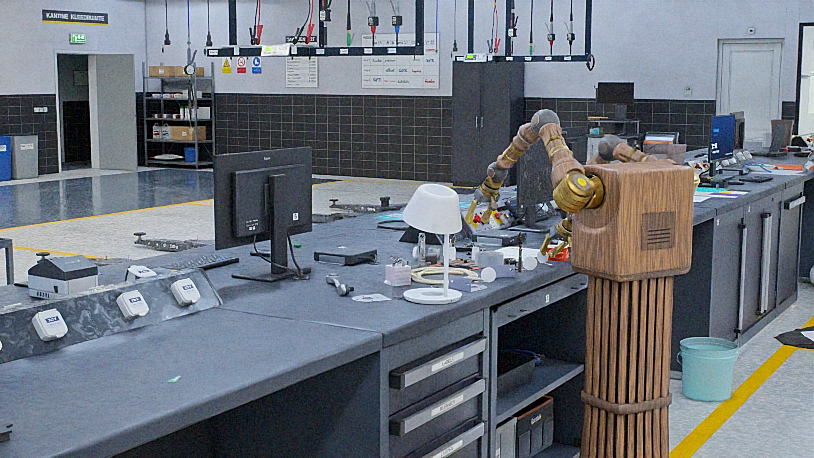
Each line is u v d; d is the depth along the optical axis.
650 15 15.343
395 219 5.399
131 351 2.815
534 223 5.115
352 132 18.244
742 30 14.699
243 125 19.465
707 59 14.995
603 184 3.388
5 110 17.858
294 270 3.924
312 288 3.655
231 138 19.648
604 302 3.470
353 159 18.297
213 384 2.518
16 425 2.216
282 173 3.891
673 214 3.438
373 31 8.439
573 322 4.484
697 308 6.027
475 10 16.779
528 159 4.872
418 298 3.417
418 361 3.256
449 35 17.069
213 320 3.174
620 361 3.443
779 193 7.283
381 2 17.654
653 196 3.385
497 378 3.945
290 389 3.231
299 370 2.698
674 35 15.197
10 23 17.820
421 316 3.236
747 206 6.543
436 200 3.364
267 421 3.294
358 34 17.960
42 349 2.799
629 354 3.466
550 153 3.480
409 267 3.719
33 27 18.225
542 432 4.474
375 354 3.053
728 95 14.990
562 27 16.061
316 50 8.670
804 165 8.238
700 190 6.808
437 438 3.401
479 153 16.483
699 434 5.194
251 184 3.746
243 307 3.353
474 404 3.601
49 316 2.839
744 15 14.661
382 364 3.057
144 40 20.447
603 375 3.498
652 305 3.461
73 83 21.271
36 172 17.957
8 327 2.763
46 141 18.634
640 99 15.557
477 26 16.794
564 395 4.544
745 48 14.786
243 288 3.651
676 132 15.338
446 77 17.186
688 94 15.167
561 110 16.217
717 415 5.485
